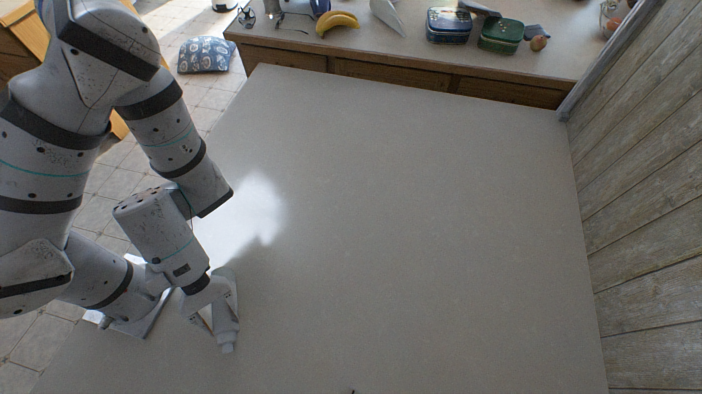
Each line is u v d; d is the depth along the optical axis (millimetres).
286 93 1265
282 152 1092
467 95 1344
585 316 783
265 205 973
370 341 757
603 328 752
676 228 620
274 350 749
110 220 1878
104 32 351
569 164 1049
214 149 1103
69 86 370
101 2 356
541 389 700
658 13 800
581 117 1055
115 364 736
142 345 758
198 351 750
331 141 1118
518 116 1177
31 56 1654
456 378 713
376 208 963
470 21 1261
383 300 810
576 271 847
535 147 1092
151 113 499
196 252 630
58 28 332
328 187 1008
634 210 737
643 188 724
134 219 547
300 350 748
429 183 1012
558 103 1290
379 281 838
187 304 653
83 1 351
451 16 1284
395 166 1052
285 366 730
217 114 2375
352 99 1240
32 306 481
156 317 789
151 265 596
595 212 875
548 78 1167
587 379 709
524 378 712
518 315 786
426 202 973
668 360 577
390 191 997
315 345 754
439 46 1287
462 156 1073
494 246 890
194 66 2599
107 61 368
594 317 782
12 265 427
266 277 847
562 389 699
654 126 732
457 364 728
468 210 955
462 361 732
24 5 1528
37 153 385
